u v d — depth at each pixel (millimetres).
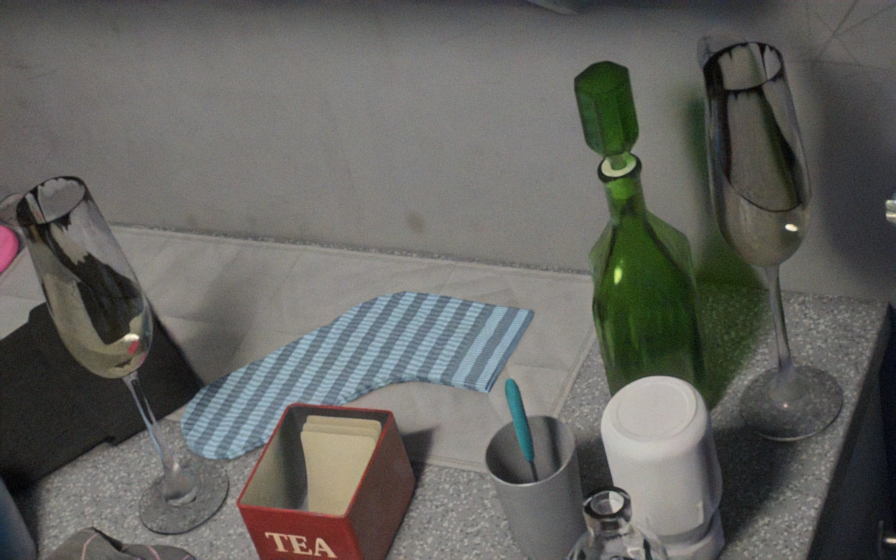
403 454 1223
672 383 1082
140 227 1601
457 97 1335
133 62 1474
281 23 1367
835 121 1195
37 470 1353
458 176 1390
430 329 1364
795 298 1298
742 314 1300
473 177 1383
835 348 1247
